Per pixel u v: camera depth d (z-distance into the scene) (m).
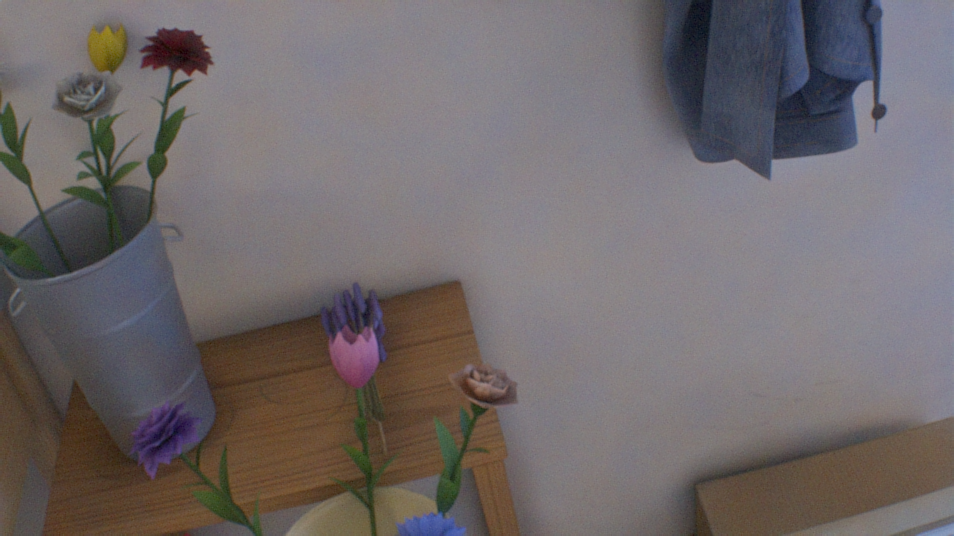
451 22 0.968
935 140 1.145
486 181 1.067
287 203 1.038
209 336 1.105
